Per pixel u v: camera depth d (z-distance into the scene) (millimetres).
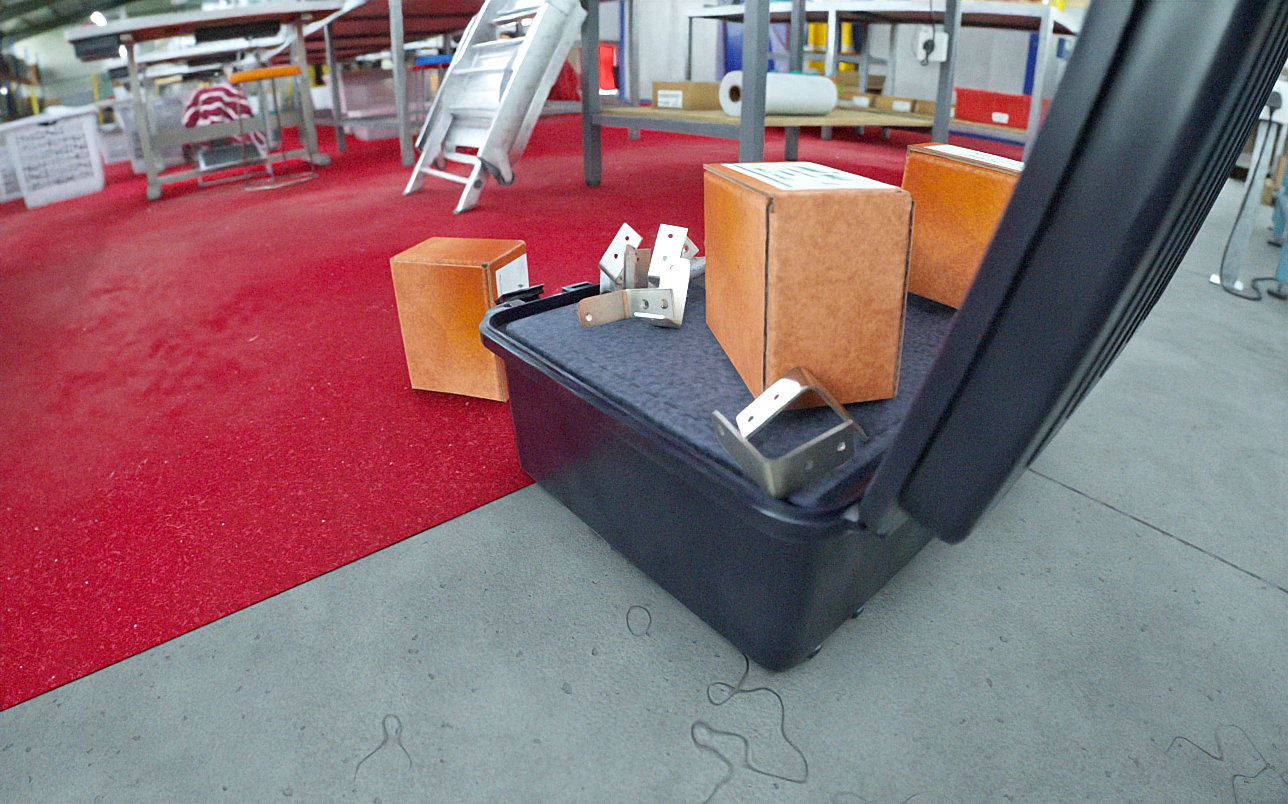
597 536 478
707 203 434
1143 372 762
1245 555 435
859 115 1854
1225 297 1124
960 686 351
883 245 323
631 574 443
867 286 332
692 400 381
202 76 4375
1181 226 211
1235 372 774
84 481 493
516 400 495
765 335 338
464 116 1748
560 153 2592
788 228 311
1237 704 311
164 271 1156
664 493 373
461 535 473
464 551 457
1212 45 117
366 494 510
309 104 2647
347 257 1178
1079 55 133
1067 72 137
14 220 2214
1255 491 515
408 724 322
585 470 442
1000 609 406
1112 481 539
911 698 346
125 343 802
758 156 1353
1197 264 1374
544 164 2284
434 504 503
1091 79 133
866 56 3726
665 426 359
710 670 369
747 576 338
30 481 484
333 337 813
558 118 4750
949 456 218
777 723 335
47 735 266
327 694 333
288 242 1318
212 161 2375
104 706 294
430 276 605
